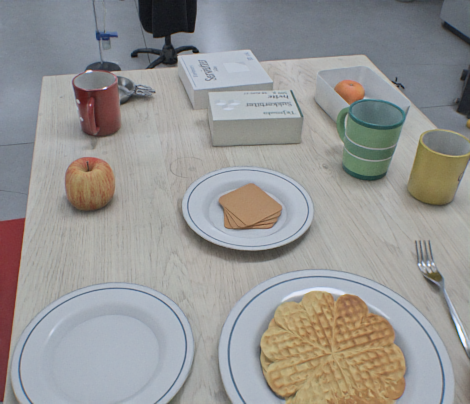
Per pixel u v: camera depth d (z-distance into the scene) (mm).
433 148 855
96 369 586
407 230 791
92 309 641
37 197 825
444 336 641
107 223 783
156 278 701
